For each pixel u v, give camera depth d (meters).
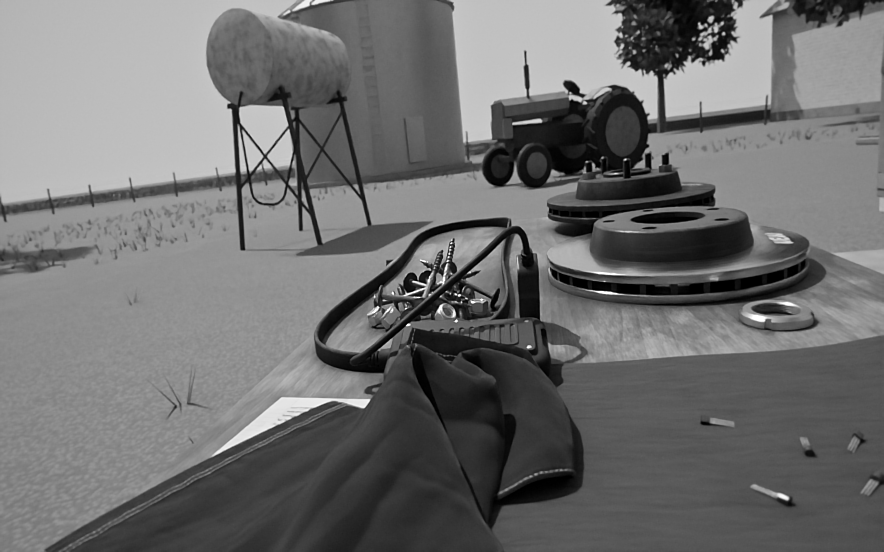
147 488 0.349
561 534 0.263
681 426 0.342
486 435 0.315
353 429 0.359
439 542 0.231
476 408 0.325
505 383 0.369
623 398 0.386
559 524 0.270
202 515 0.309
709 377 0.399
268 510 0.285
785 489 0.274
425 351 0.345
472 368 0.360
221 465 0.360
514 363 0.371
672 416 0.354
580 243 0.766
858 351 0.408
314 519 0.252
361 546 0.241
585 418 0.366
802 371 0.389
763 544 0.241
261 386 0.491
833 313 0.490
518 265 0.511
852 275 0.585
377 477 0.262
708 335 0.477
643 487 0.289
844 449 0.299
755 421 0.336
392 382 0.313
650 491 0.286
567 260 0.677
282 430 0.397
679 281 0.559
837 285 0.561
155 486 0.345
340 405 0.426
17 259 9.412
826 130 16.576
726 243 0.607
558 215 1.016
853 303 0.507
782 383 0.377
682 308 0.552
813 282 0.579
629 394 0.390
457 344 0.420
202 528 0.297
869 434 0.309
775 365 0.403
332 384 0.476
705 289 0.557
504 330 0.449
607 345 0.484
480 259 0.461
